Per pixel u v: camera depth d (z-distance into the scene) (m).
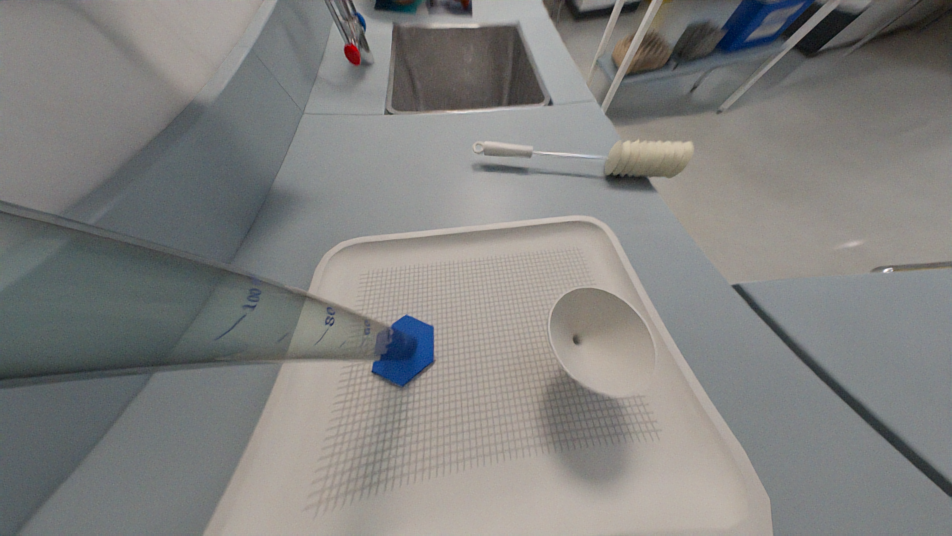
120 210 0.225
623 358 0.170
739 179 1.639
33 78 0.227
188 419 0.214
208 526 0.173
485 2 0.736
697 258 0.297
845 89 2.060
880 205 1.507
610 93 1.686
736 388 0.228
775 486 0.200
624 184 0.364
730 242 1.385
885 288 0.282
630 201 0.346
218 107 0.307
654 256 0.298
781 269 1.302
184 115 0.285
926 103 1.914
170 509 0.192
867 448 0.217
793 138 1.823
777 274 1.288
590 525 0.171
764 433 0.214
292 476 0.191
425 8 0.701
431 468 0.190
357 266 0.280
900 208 1.494
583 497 0.183
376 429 0.202
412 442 0.197
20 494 0.194
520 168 0.381
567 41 2.767
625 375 0.160
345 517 0.181
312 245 0.299
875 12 2.171
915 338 0.259
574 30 2.895
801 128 1.872
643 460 0.197
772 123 1.918
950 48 2.189
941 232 1.415
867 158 1.692
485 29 0.676
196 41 0.328
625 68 1.570
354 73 0.520
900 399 0.234
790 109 1.988
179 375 0.230
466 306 0.256
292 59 0.446
